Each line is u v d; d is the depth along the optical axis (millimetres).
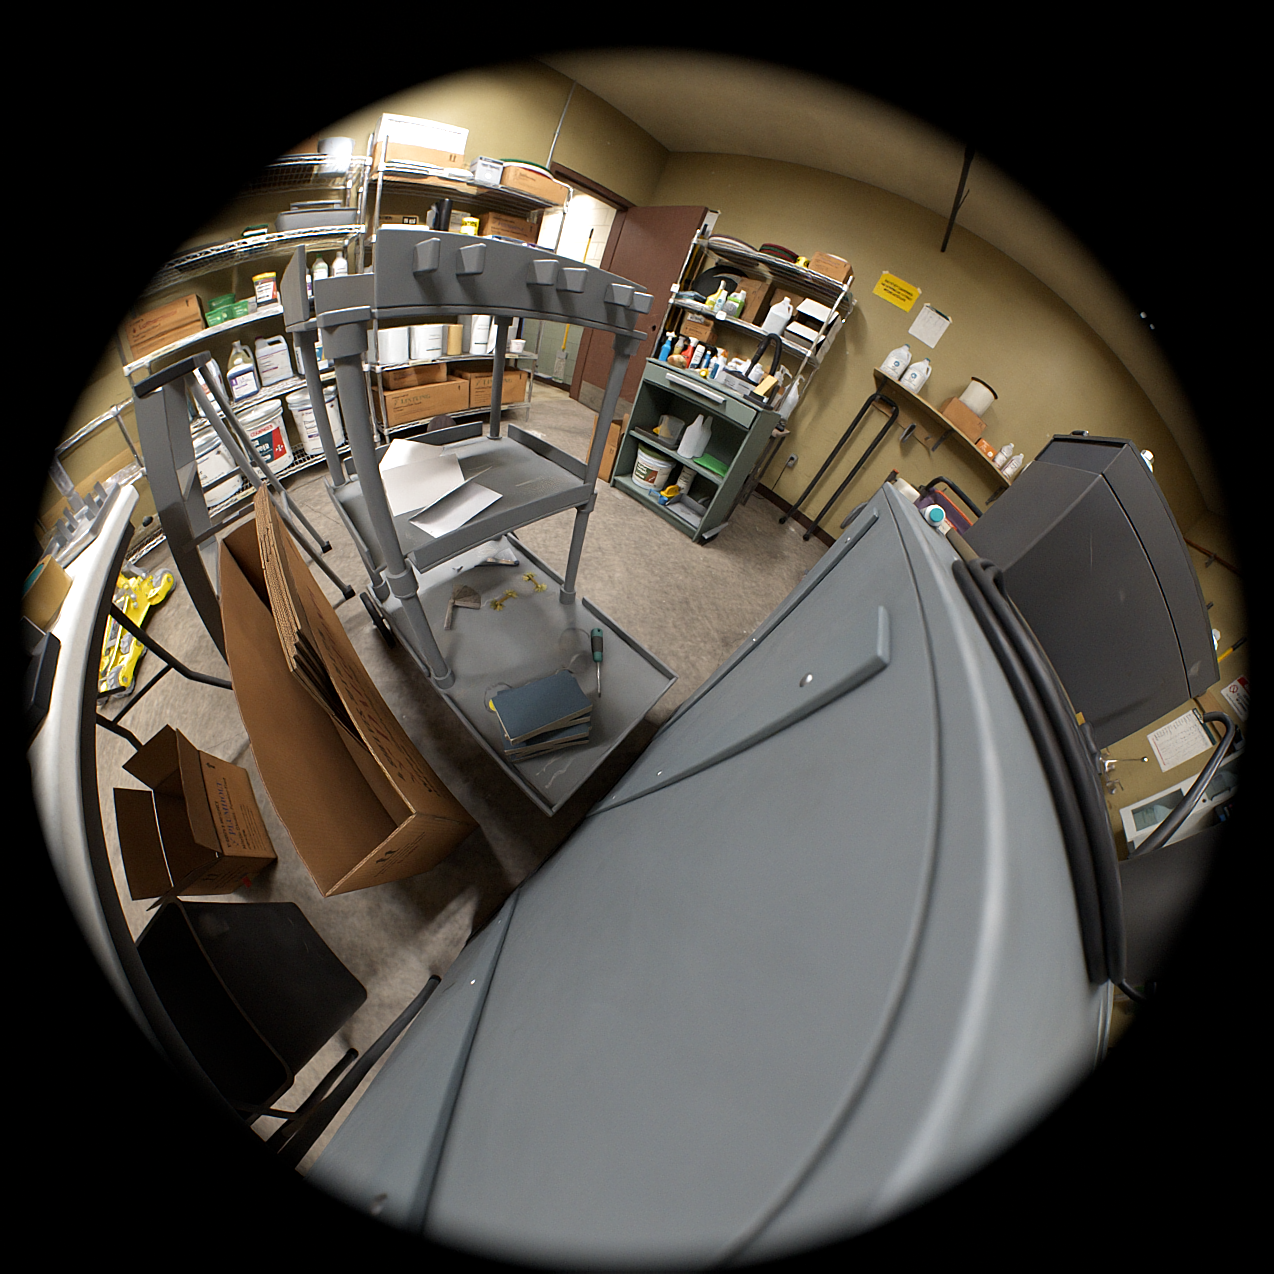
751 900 69
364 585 924
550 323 2397
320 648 359
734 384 1553
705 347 1733
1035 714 52
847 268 743
